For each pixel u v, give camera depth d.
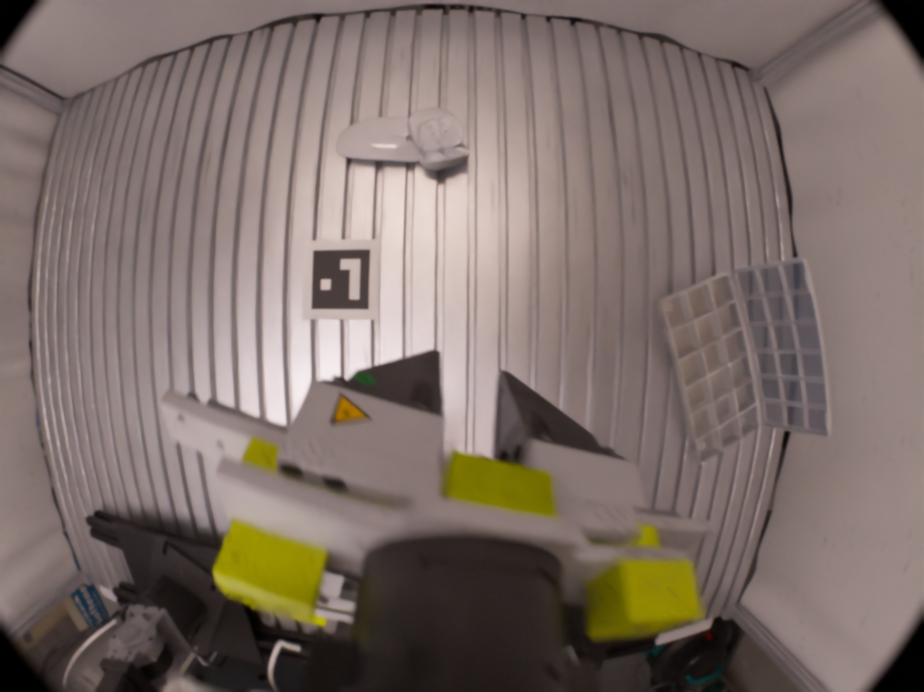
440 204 0.462
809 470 0.427
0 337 0.355
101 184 0.429
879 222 0.288
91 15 0.241
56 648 0.195
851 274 0.361
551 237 0.457
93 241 0.435
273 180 0.440
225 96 0.428
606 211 0.457
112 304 0.439
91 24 0.259
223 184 0.437
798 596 0.375
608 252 0.460
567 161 0.452
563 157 0.457
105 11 0.250
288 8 0.403
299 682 0.946
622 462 0.132
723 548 0.496
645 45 0.444
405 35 0.433
